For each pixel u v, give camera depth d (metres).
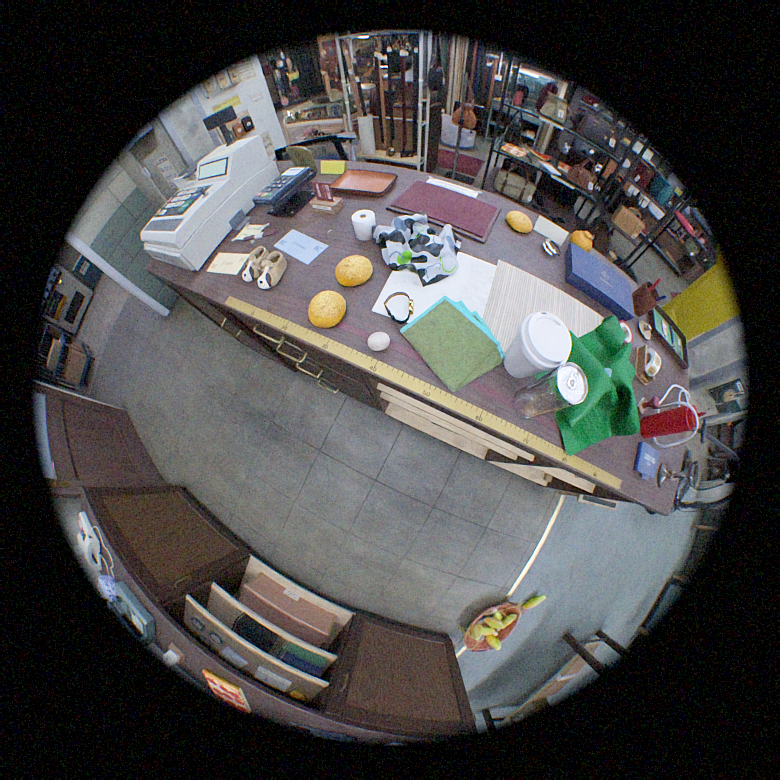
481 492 1.233
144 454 1.267
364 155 1.524
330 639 0.936
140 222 0.864
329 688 0.387
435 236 0.468
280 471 1.295
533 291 0.469
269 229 0.549
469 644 0.909
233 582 0.923
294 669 0.436
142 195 0.725
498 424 0.414
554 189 1.385
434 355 0.435
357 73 0.667
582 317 0.453
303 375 1.415
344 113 1.095
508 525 1.177
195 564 0.702
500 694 0.717
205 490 1.268
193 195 0.426
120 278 0.941
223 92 0.455
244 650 0.444
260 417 1.369
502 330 0.449
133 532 0.538
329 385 1.266
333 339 0.460
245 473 1.294
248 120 0.819
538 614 0.981
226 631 0.467
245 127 0.857
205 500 1.252
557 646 0.840
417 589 1.110
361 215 0.468
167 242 0.412
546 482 1.128
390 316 0.450
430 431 1.222
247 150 0.401
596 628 0.818
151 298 1.349
